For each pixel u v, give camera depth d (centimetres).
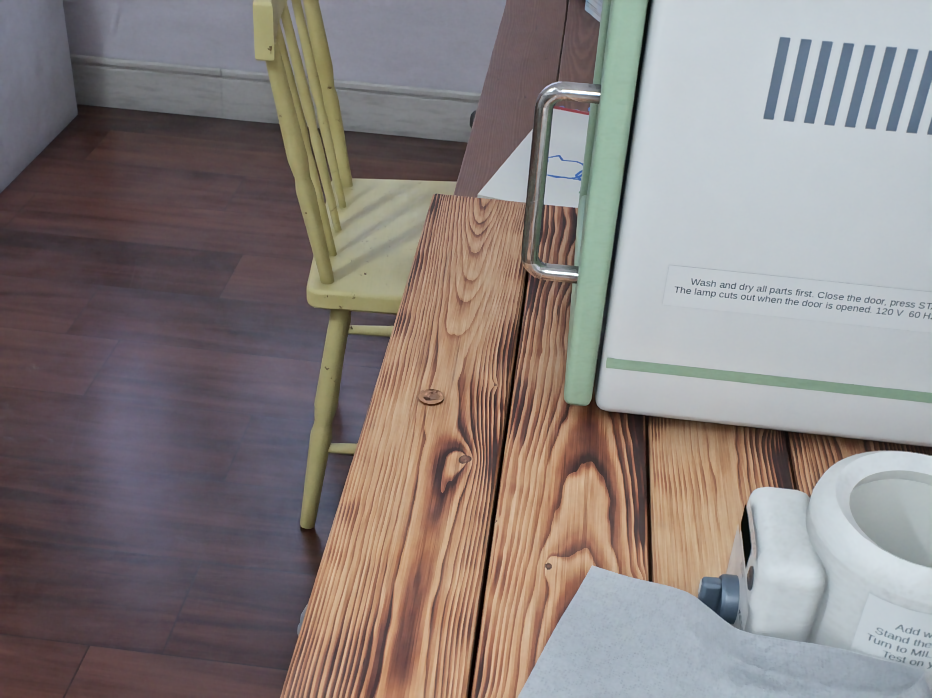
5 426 211.3
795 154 72.4
